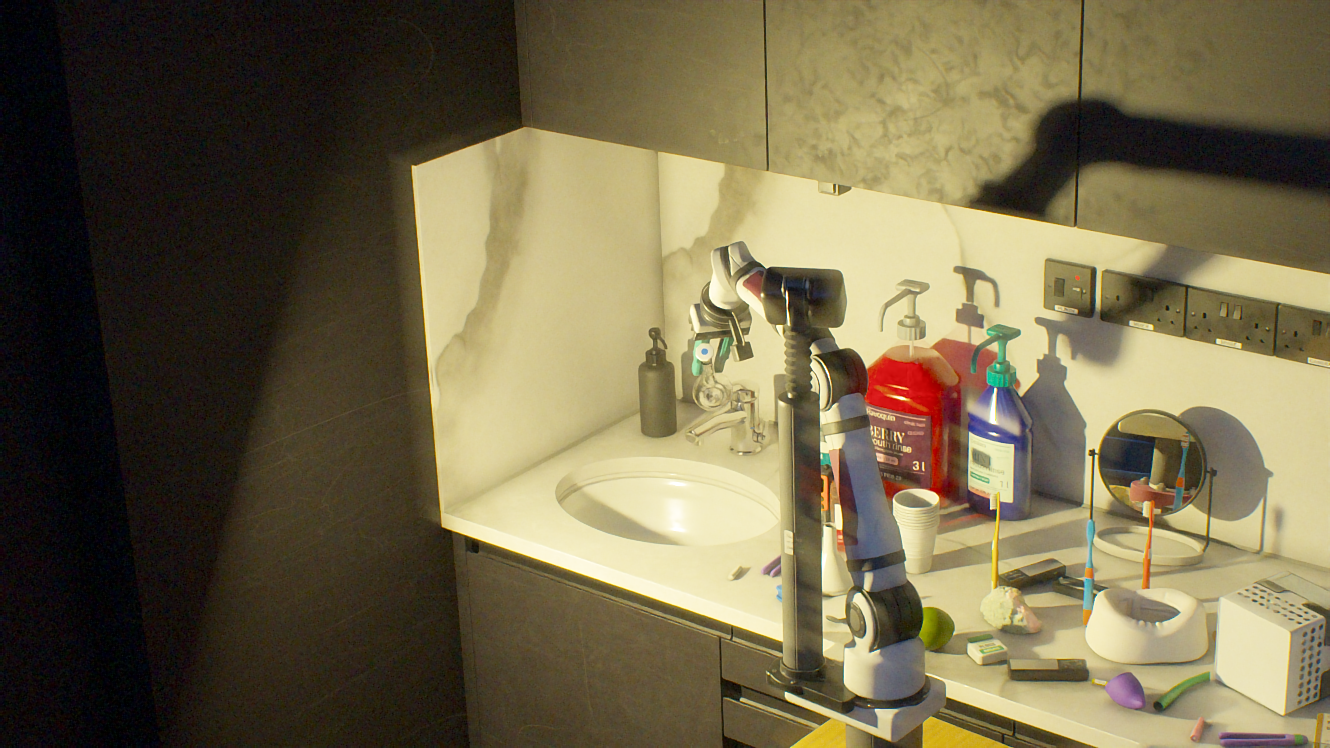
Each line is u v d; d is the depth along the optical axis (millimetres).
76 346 3051
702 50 3322
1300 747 2875
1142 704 2946
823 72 3195
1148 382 3426
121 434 3066
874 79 3143
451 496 3647
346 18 3250
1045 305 3489
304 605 3430
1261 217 2834
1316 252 2801
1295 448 3302
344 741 3569
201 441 3188
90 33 2887
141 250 3028
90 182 2935
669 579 3388
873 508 2714
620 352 3941
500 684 3722
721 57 3304
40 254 3034
